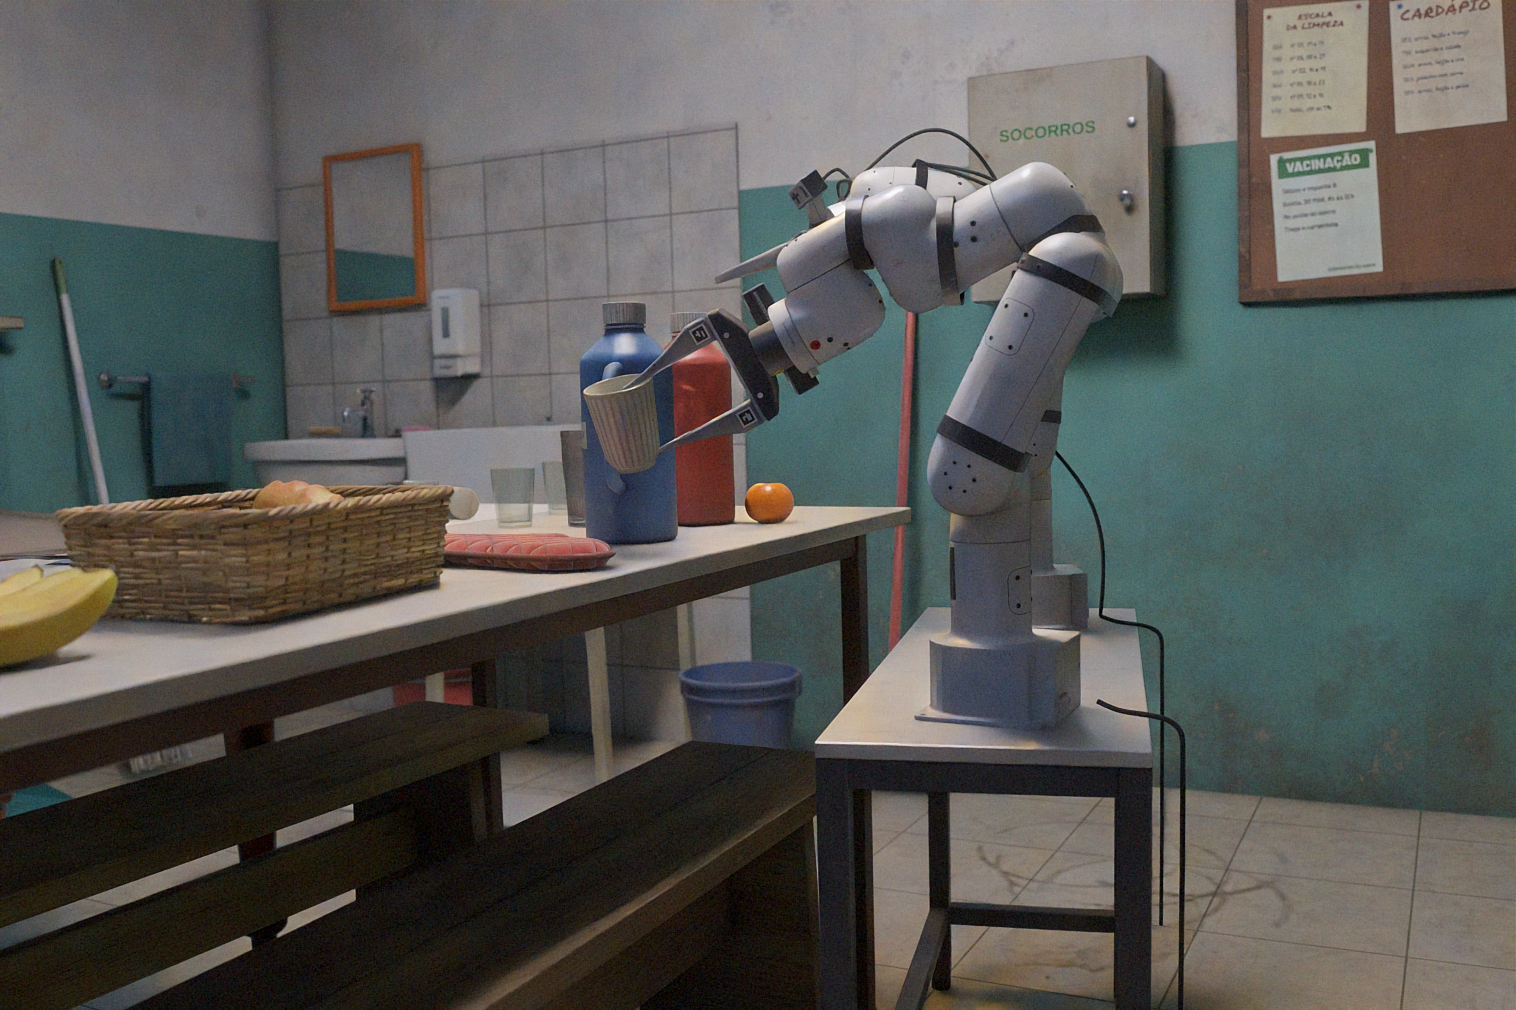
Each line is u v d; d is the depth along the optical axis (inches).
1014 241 52.13
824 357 55.61
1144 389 122.89
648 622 148.07
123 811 65.19
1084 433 125.65
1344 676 117.35
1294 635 118.93
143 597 42.22
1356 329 114.54
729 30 138.02
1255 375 118.53
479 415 155.76
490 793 90.82
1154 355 122.23
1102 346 124.23
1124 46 120.96
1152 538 123.72
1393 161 111.51
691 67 140.29
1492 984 81.08
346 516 44.50
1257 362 118.36
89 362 144.87
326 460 147.12
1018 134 119.51
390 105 158.08
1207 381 120.38
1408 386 113.11
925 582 133.84
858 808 78.88
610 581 51.46
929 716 53.68
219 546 40.70
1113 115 115.74
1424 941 88.02
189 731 36.99
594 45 145.19
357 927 49.82
